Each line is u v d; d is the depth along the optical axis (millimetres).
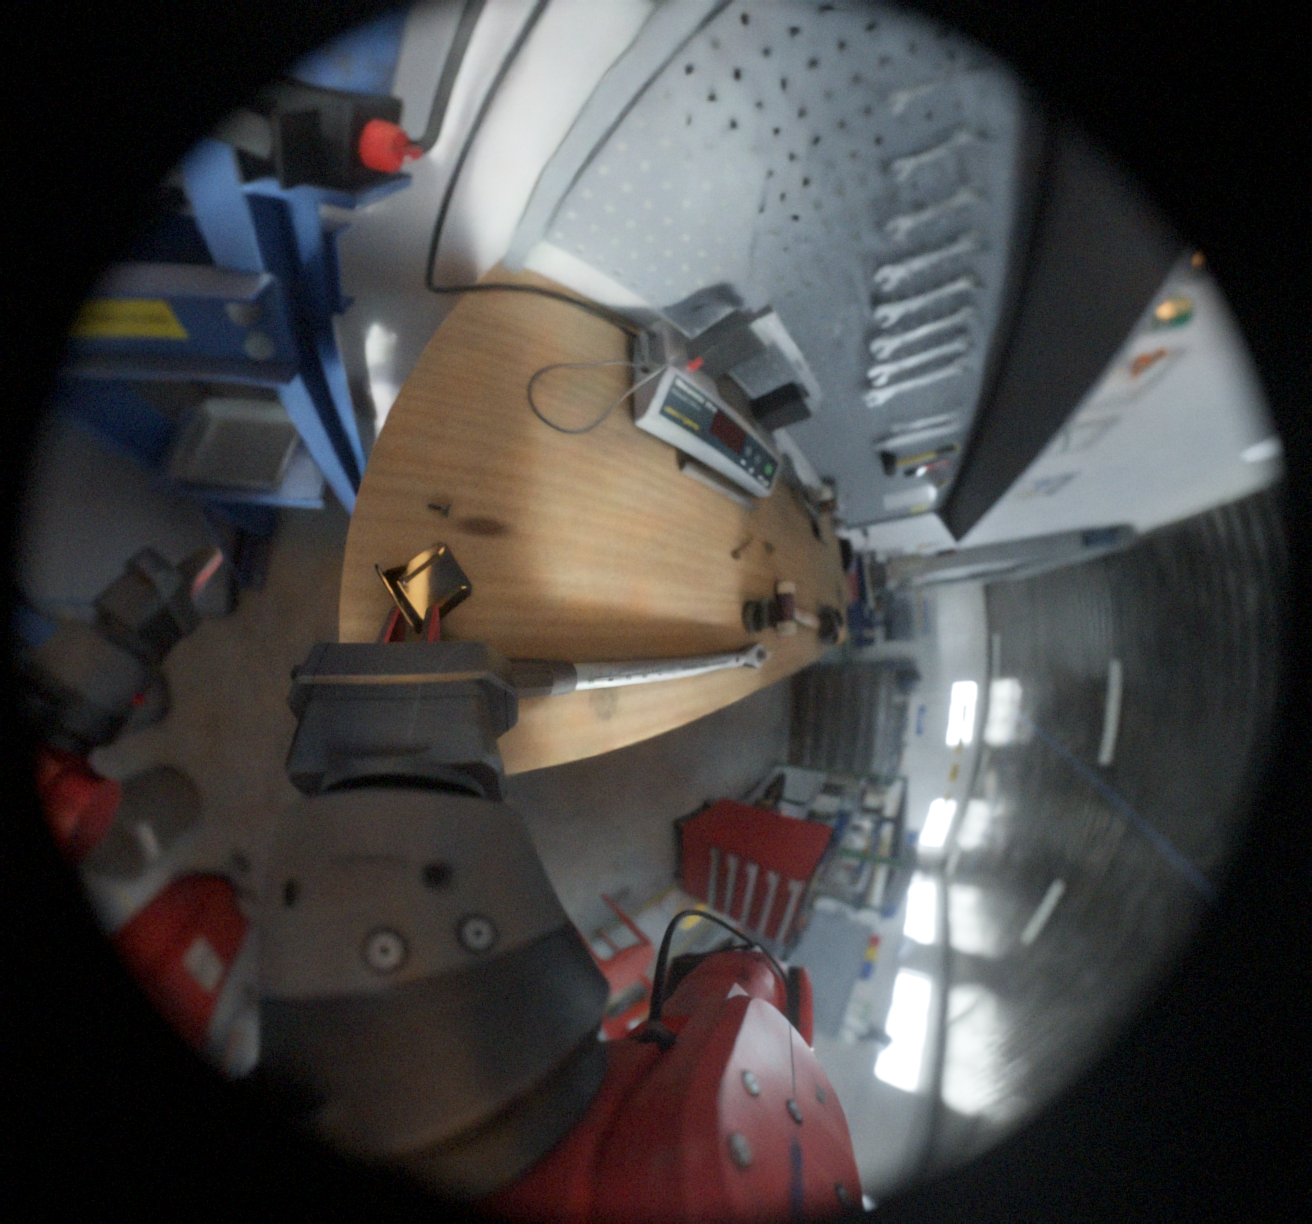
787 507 693
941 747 5502
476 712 84
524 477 218
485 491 193
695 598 358
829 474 873
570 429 254
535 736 200
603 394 289
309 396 111
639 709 278
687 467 362
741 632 429
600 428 282
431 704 76
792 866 802
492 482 197
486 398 188
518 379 211
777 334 240
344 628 109
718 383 347
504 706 113
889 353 296
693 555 366
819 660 3744
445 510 162
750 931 1484
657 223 150
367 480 121
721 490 430
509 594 204
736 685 407
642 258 208
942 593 6273
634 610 289
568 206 112
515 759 184
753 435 405
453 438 170
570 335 257
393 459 135
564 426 249
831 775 4126
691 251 194
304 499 224
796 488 747
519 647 204
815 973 698
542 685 185
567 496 248
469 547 183
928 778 5557
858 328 270
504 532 204
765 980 57
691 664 305
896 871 667
